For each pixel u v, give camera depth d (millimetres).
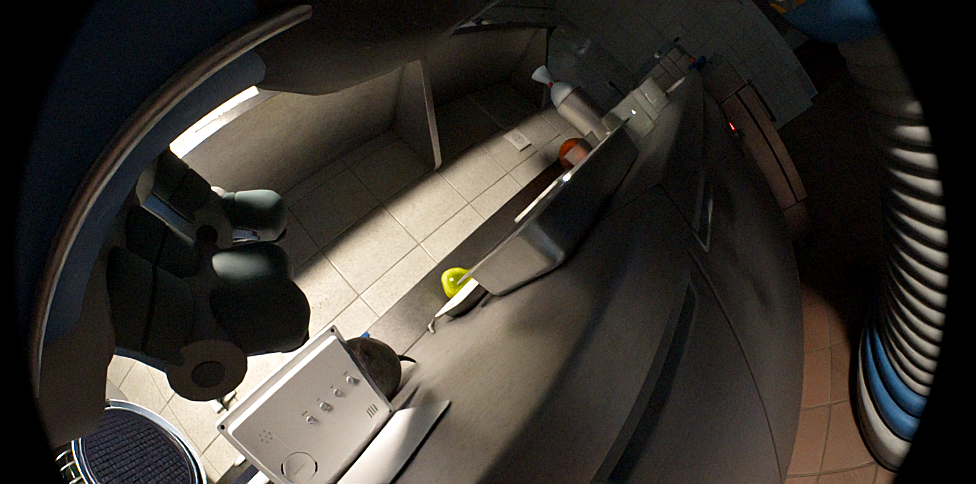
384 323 625
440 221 776
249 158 435
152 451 132
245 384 463
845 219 467
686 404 143
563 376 94
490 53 819
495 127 982
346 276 637
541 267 213
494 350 171
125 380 280
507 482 73
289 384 137
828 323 418
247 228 91
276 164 522
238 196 88
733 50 1165
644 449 119
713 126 433
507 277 253
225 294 54
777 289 326
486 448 86
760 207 423
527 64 999
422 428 139
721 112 577
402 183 770
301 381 144
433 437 125
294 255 601
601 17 1712
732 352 186
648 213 147
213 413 401
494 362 154
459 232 787
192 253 60
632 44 1730
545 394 91
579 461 84
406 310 653
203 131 282
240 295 57
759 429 186
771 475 190
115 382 254
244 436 103
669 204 160
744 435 168
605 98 1454
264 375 490
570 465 82
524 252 212
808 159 823
